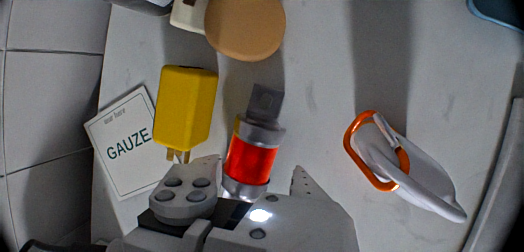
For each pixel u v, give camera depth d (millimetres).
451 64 161
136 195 249
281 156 203
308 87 190
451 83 163
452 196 97
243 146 170
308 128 194
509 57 148
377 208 188
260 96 188
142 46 223
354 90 181
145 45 222
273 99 189
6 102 173
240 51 173
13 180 191
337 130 188
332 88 185
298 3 183
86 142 269
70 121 242
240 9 167
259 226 68
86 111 259
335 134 189
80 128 256
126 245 64
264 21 169
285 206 79
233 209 83
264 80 198
